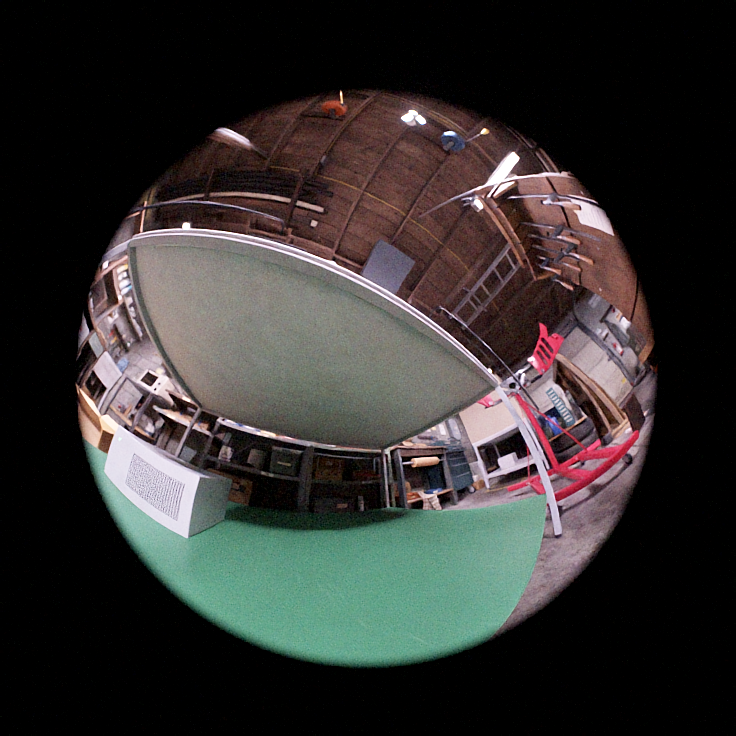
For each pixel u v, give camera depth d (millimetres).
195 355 390
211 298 252
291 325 365
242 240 169
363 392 627
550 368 1885
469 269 1454
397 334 408
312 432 1023
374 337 414
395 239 1200
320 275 250
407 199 894
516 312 1867
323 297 314
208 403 706
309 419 836
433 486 1725
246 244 169
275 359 456
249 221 810
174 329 275
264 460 1070
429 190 770
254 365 470
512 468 1244
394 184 762
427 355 474
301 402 679
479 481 1706
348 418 829
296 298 308
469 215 850
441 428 2961
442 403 750
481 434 1889
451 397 706
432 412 831
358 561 216
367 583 127
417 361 495
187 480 161
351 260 1479
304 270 238
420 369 528
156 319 210
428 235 1209
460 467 1740
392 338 419
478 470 2255
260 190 496
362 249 1379
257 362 459
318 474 1067
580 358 1173
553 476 567
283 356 449
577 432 502
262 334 374
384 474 1214
